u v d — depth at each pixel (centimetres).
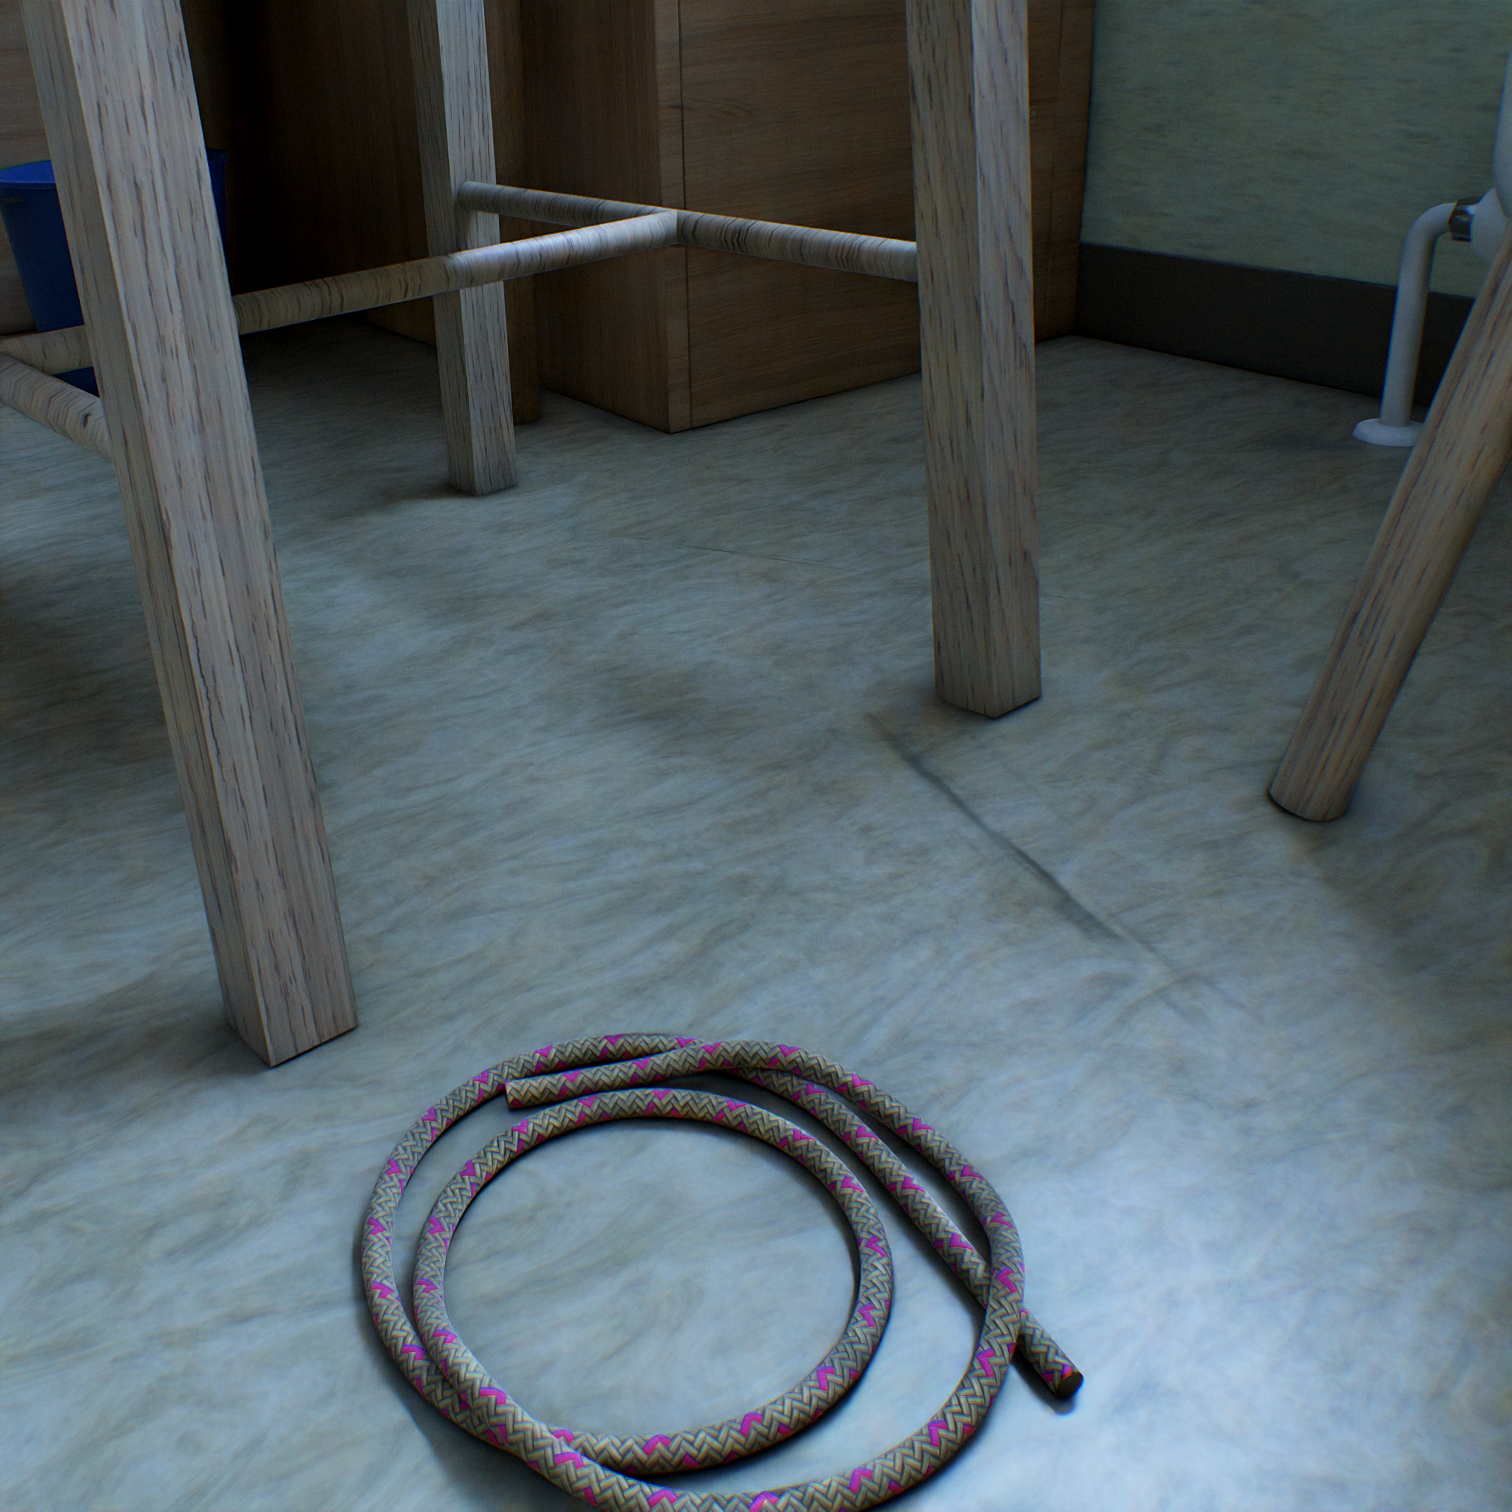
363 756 73.0
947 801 65.8
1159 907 57.9
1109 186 129.3
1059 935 56.8
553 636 84.1
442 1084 51.6
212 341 46.8
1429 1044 50.2
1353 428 107.2
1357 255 112.5
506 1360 41.3
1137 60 124.1
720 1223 45.2
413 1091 51.3
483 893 61.8
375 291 72.7
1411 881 58.4
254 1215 46.7
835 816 65.3
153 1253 45.6
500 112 112.5
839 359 122.7
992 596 70.4
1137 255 127.9
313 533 101.8
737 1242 44.5
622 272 116.4
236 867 50.5
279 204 171.2
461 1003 55.4
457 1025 54.3
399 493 108.1
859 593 86.7
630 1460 37.6
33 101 159.7
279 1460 39.0
